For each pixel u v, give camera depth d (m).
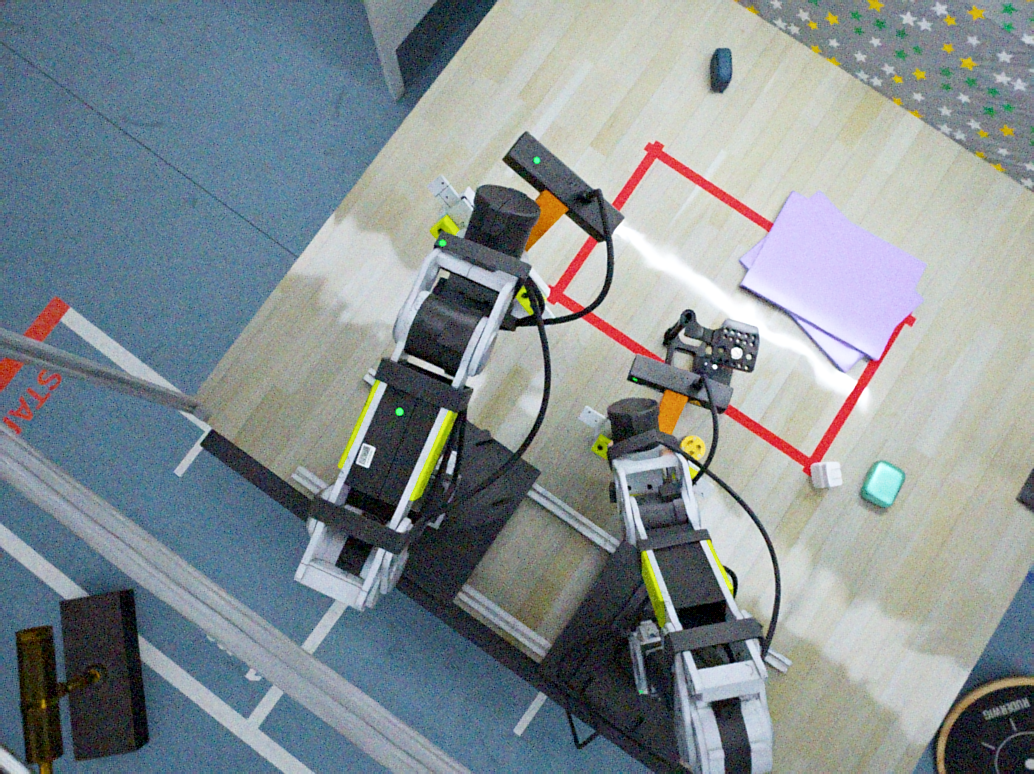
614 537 1.167
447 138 1.255
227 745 1.835
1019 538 1.174
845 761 1.124
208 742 1.835
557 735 1.848
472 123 1.259
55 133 2.050
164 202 2.026
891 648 1.148
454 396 0.689
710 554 0.819
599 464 1.182
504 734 1.846
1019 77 1.084
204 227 2.017
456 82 1.269
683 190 1.247
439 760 0.436
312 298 1.214
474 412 1.191
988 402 1.204
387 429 0.695
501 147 1.254
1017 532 1.175
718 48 1.235
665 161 1.253
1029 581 1.911
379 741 0.440
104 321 1.978
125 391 0.963
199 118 2.060
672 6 1.293
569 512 1.151
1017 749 1.778
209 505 1.915
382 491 0.694
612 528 1.169
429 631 1.879
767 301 1.222
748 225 1.240
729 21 1.291
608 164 1.252
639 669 0.955
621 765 1.839
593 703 1.107
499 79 1.271
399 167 1.247
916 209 1.248
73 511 0.457
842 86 1.277
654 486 0.953
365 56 2.091
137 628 1.870
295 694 0.439
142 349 1.969
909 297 1.207
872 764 1.124
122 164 2.039
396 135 1.254
